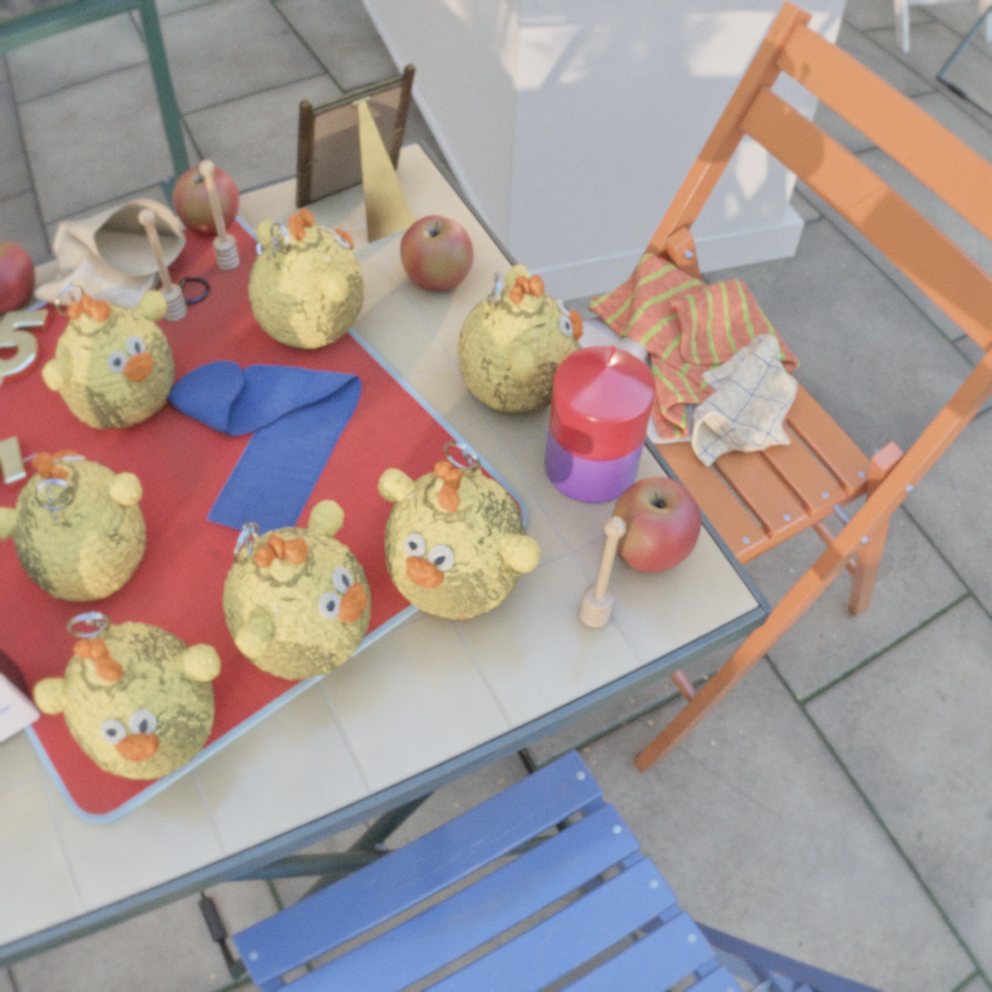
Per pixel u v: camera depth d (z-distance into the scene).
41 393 0.716
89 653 0.478
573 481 0.671
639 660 0.618
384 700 0.593
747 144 1.657
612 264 1.791
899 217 0.914
